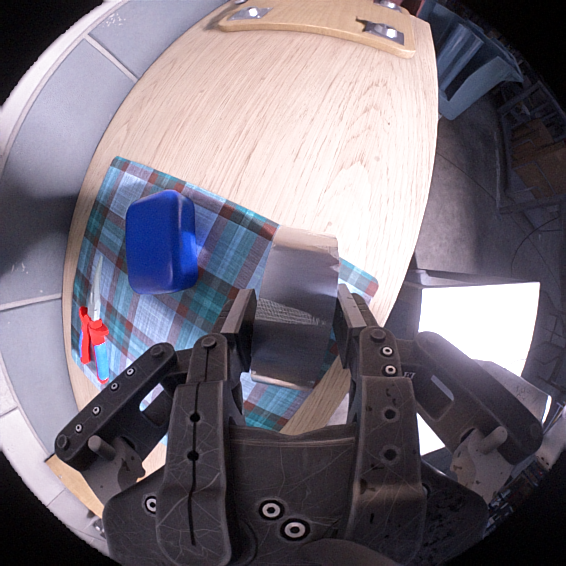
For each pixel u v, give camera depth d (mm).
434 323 277
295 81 159
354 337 67
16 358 105
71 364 231
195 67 164
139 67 154
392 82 146
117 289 197
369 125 158
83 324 182
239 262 180
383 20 108
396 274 170
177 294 189
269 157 170
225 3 136
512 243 867
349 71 150
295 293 81
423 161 156
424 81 139
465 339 273
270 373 88
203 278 184
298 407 188
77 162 169
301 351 81
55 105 70
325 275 84
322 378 184
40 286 167
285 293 82
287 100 162
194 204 179
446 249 946
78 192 198
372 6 100
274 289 82
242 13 121
